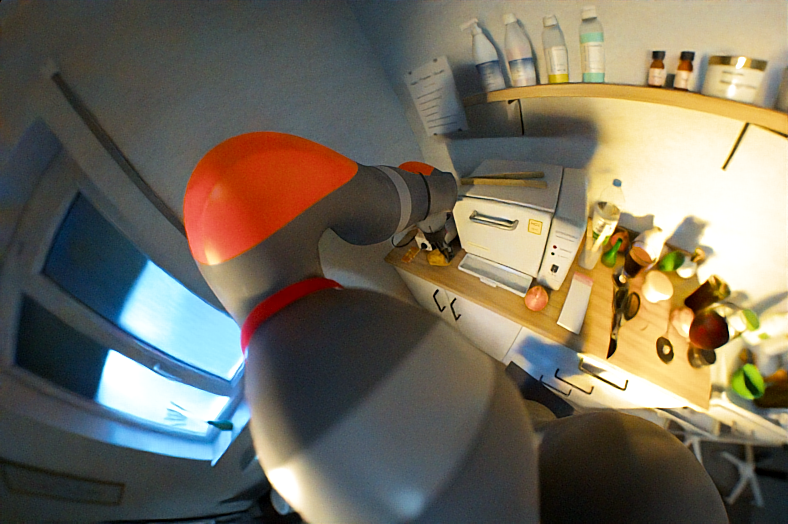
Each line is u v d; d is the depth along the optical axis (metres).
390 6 0.220
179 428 0.352
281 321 0.066
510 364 0.388
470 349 0.069
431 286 0.761
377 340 0.054
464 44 0.269
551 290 0.423
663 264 0.189
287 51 0.258
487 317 0.601
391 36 0.333
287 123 0.393
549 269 0.374
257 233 0.099
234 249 0.091
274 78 0.290
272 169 0.092
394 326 0.061
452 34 0.255
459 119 0.527
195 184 0.064
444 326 0.077
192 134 0.216
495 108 0.410
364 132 0.577
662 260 0.194
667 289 0.151
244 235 0.092
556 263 0.343
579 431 0.066
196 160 0.256
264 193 0.093
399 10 0.228
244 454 0.522
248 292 0.115
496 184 0.416
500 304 0.485
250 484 0.596
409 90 0.526
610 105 0.148
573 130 0.283
